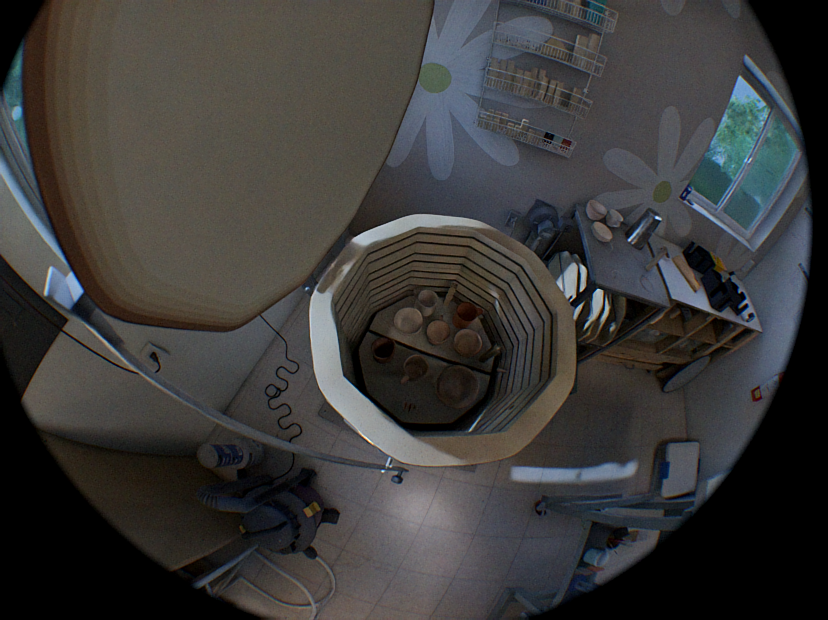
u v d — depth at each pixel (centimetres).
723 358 55.0
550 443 87.4
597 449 76.1
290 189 30.1
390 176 149.7
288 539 31.0
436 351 85.5
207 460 48.1
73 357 21.9
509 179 119.4
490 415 53.0
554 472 73.0
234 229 22.3
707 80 36.6
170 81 9.2
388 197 161.6
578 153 93.9
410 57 45.3
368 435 34.9
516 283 74.7
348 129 37.7
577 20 55.1
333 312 54.5
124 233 9.8
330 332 50.7
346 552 44.7
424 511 65.8
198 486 44.3
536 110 91.6
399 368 80.0
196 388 74.1
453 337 89.9
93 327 8.0
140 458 32.3
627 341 96.7
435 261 90.6
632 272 74.7
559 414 100.1
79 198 5.9
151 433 44.4
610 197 97.6
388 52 35.1
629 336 87.6
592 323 91.3
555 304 57.6
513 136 95.1
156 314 14.2
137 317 12.0
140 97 7.8
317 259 53.5
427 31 45.3
